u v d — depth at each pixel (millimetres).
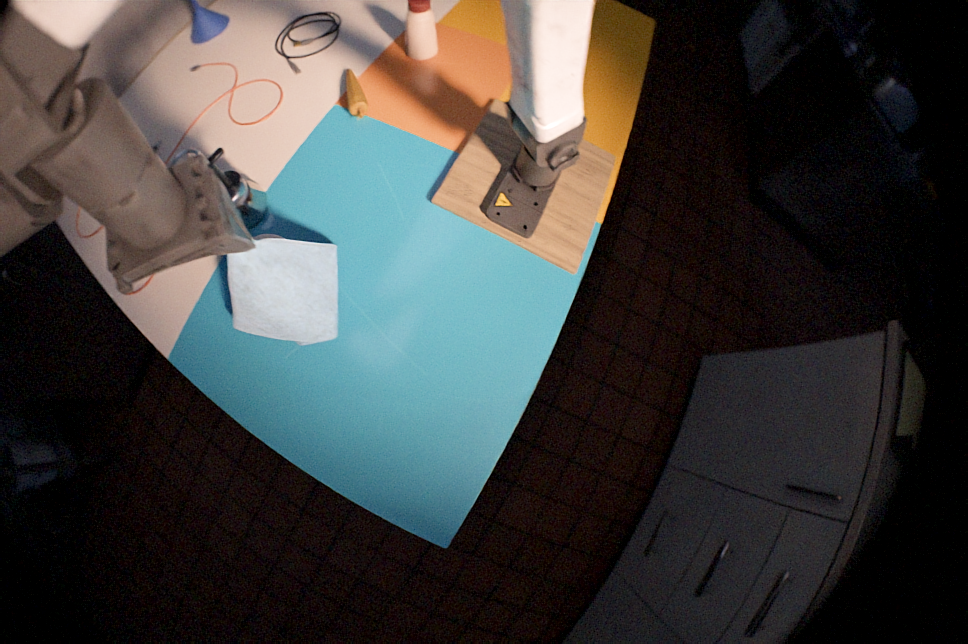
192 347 394
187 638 744
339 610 885
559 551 967
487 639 852
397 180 462
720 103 1577
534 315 411
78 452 980
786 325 1192
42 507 632
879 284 1254
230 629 803
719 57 1730
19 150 60
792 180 1094
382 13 576
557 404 1126
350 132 486
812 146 886
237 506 994
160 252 177
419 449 367
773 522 430
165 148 488
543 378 1152
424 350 399
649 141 1453
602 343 1186
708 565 526
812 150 899
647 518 871
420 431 373
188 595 836
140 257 172
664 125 1489
